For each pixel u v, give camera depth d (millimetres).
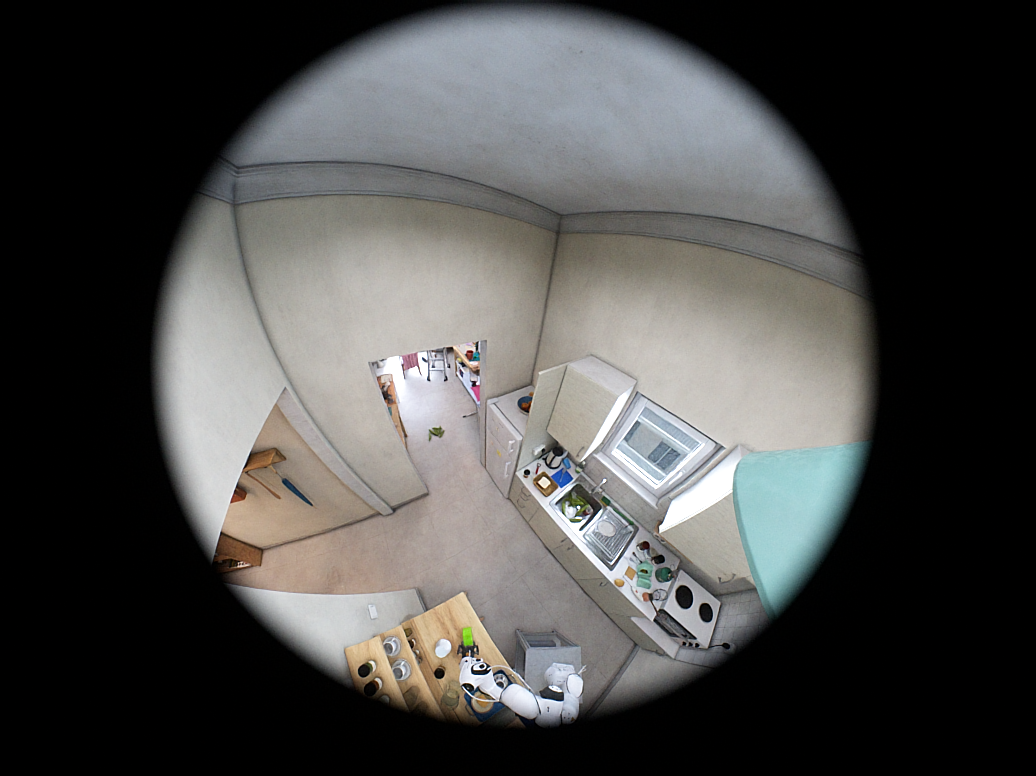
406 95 188
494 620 902
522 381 2027
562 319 1564
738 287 539
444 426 3074
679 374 885
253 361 415
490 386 1753
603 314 1236
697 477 813
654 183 468
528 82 182
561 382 1285
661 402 1002
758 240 387
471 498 2058
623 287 1063
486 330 1422
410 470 1609
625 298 1072
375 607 463
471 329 1336
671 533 694
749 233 401
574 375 1175
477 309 1286
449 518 1778
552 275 1530
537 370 2003
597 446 1500
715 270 608
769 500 57
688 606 497
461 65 135
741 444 602
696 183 356
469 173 660
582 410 1174
